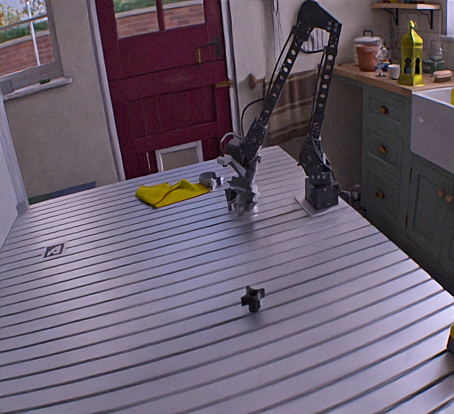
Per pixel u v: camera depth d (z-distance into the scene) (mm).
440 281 1943
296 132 2648
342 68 2476
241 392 707
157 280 1046
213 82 2502
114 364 796
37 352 840
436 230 1841
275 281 983
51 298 1021
